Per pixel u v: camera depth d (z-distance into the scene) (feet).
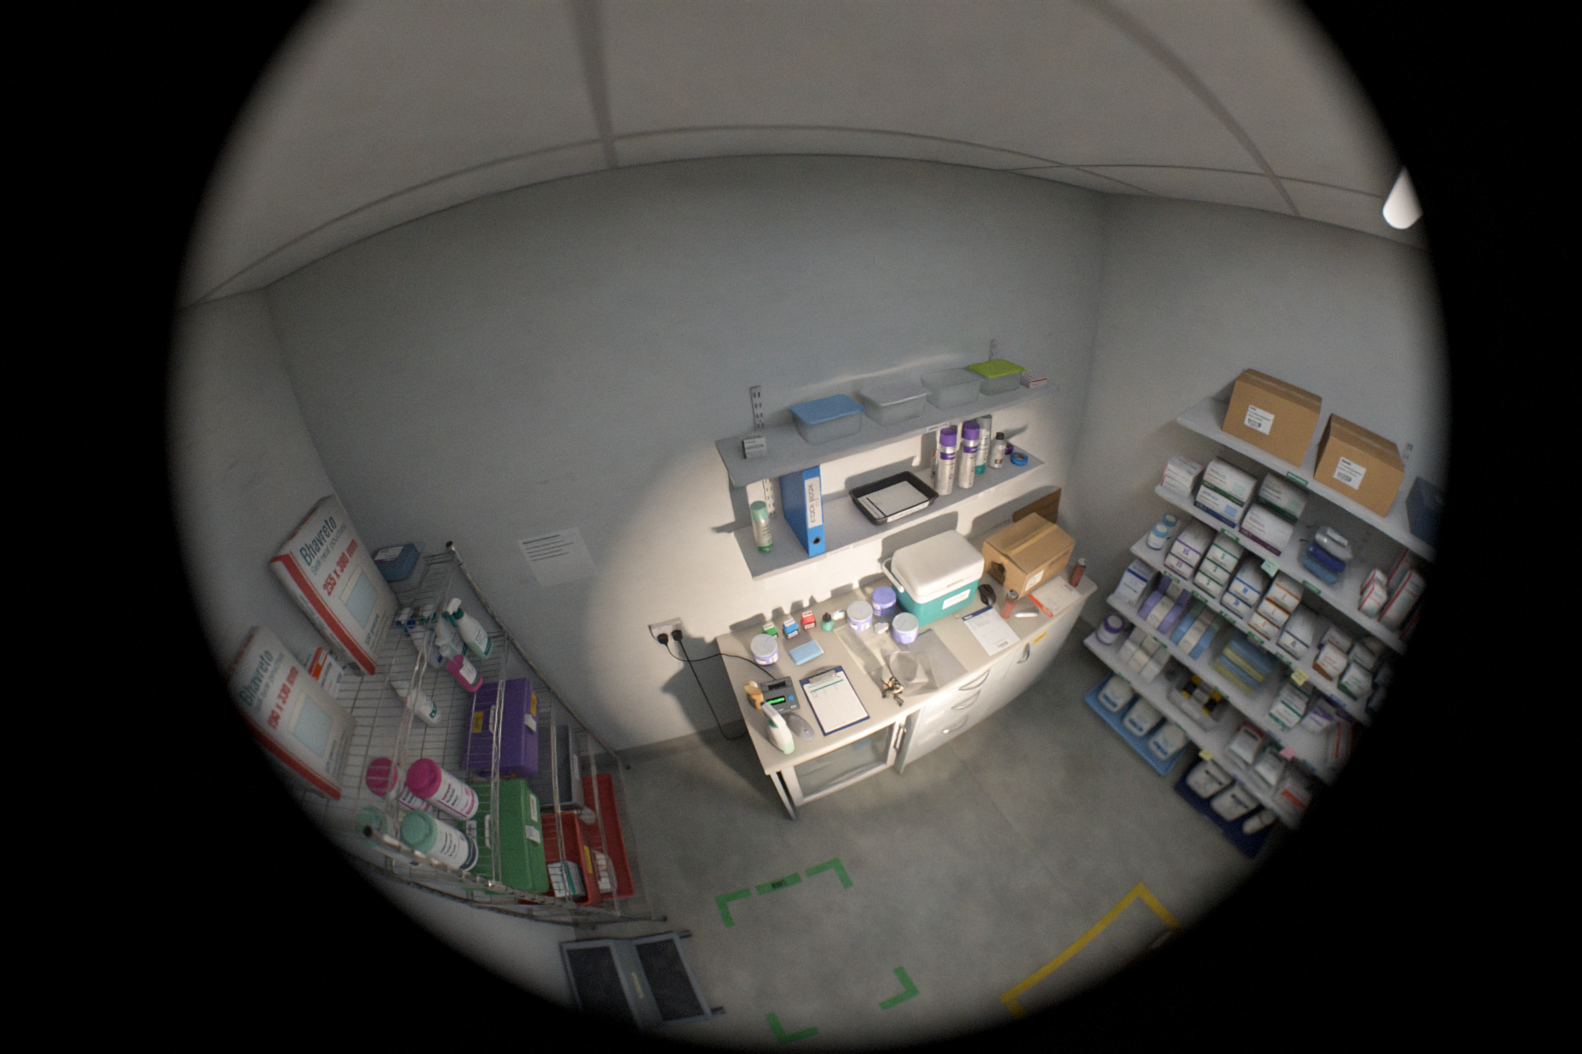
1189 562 3.710
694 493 4.054
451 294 2.540
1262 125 0.894
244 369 1.361
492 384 2.930
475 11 0.481
